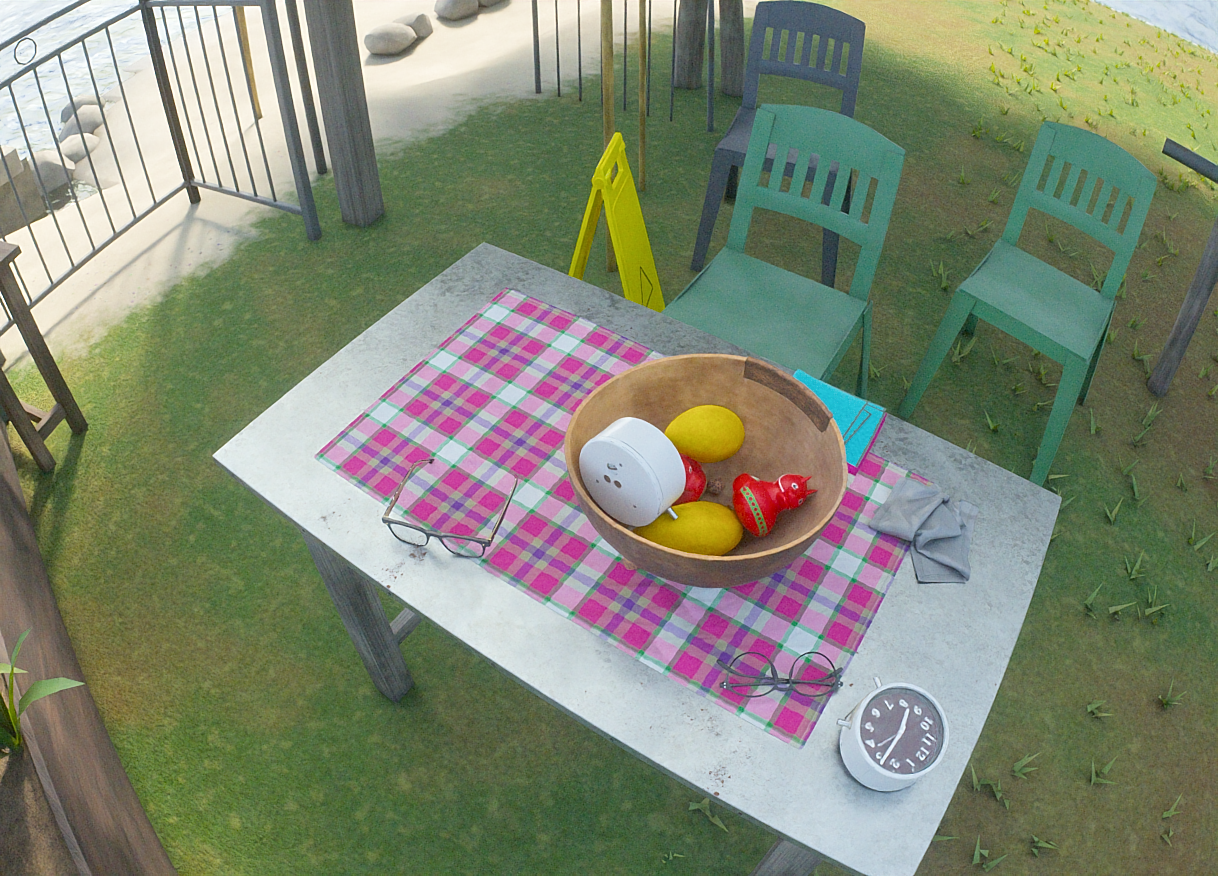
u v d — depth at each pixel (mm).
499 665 895
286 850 1367
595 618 934
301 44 2715
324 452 1115
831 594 947
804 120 1719
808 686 864
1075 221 1849
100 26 2254
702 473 988
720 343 1260
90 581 1788
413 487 1071
